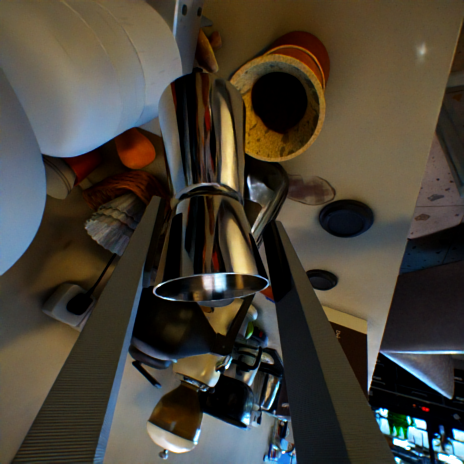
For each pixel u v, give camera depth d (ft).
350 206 1.377
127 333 0.174
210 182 0.291
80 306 1.859
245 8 0.910
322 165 1.284
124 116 0.442
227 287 0.347
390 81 0.932
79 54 0.330
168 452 3.158
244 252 0.252
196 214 0.268
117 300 0.178
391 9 0.794
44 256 1.830
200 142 0.309
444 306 3.626
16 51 0.298
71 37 0.324
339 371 0.190
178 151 0.315
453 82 2.695
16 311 1.686
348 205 1.383
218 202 0.280
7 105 0.200
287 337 0.241
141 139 1.422
